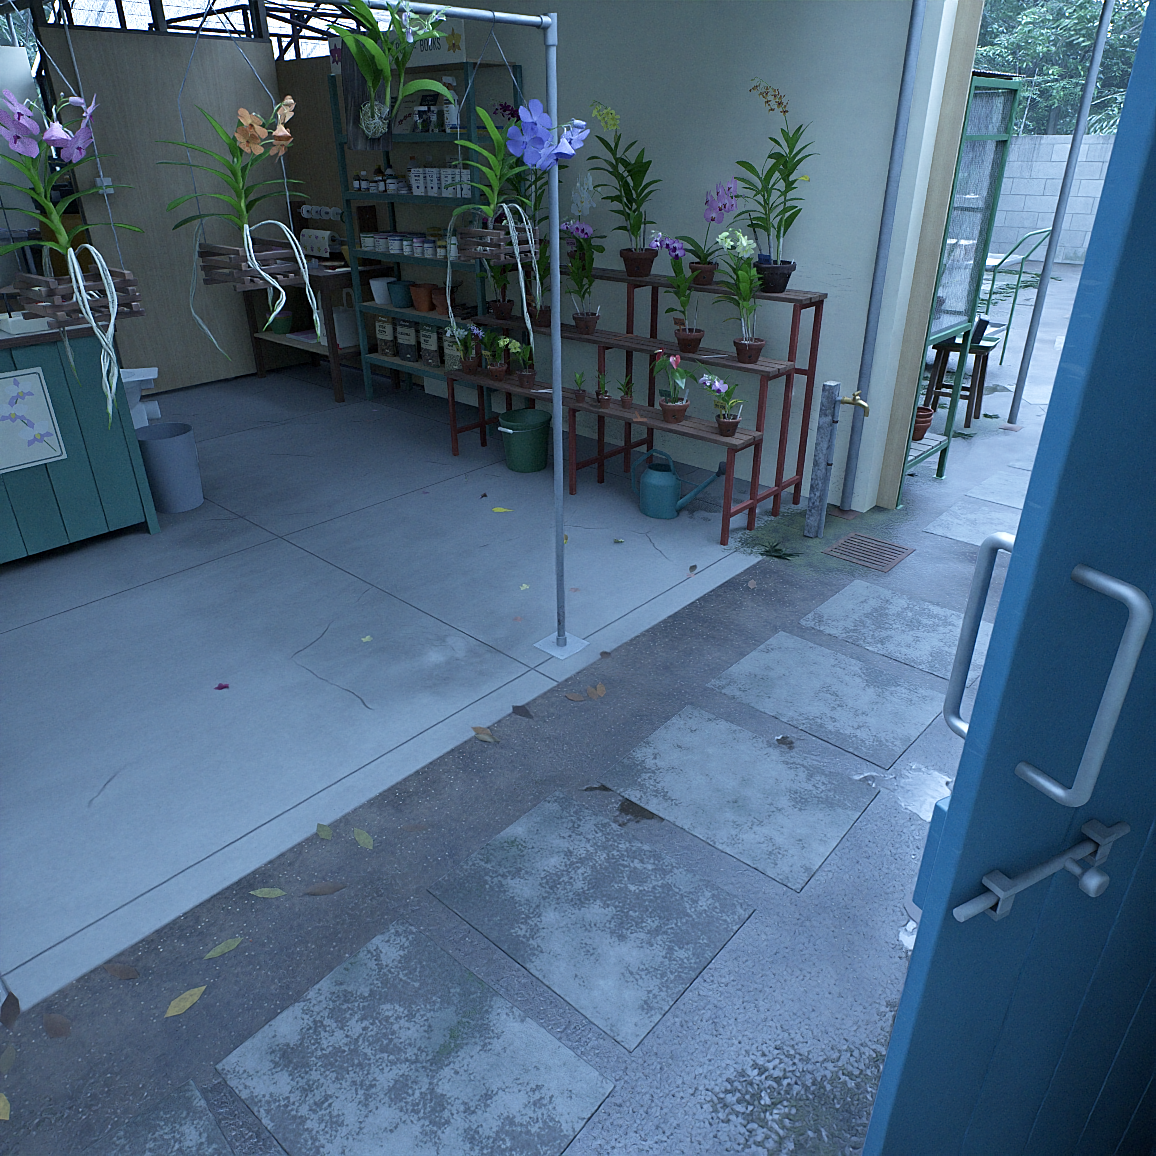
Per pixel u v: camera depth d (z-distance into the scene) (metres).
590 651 2.868
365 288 5.871
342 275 5.309
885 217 3.305
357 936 1.851
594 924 1.870
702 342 4.174
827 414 3.419
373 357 5.451
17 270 8.729
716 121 3.735
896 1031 0.751
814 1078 1.563
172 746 2.438
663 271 4.186
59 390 3.316
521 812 2.187
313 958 1.803
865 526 3.763
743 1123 1.493
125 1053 1.619
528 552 3.557
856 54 3.262
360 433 5.019
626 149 3.785
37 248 8.375
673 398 3.678
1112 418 0.502
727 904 1.915
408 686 2.694
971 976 0.742
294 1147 1.462
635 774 2.308
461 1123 1.495
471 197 4.382
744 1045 1.621
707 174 3.851
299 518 3.899
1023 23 13.188
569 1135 1.475
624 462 4.375
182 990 1.737
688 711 2.559
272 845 2.092
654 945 1.820
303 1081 1.564
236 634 2.988
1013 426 5.014
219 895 1.955
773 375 3.460
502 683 2.704
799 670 2.750
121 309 1.510
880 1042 1.624
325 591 3.266
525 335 4.917
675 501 3.825
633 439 4.691
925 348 3.612
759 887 1.962
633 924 1.869
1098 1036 0.984
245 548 3.617
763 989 1.727
